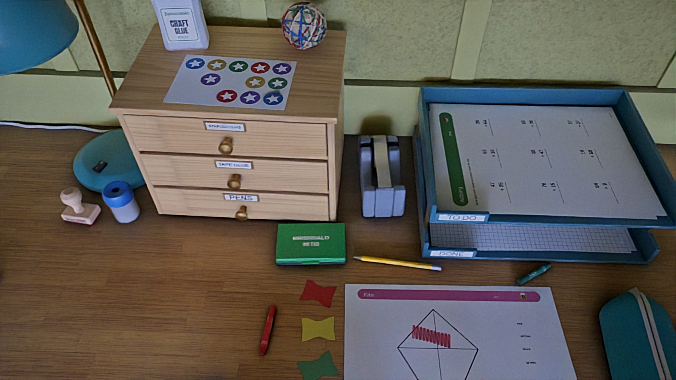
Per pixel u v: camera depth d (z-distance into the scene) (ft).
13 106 2.983
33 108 2.986
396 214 2.591
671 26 2.482
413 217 2.608
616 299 2.167
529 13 2.462
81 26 2.639
